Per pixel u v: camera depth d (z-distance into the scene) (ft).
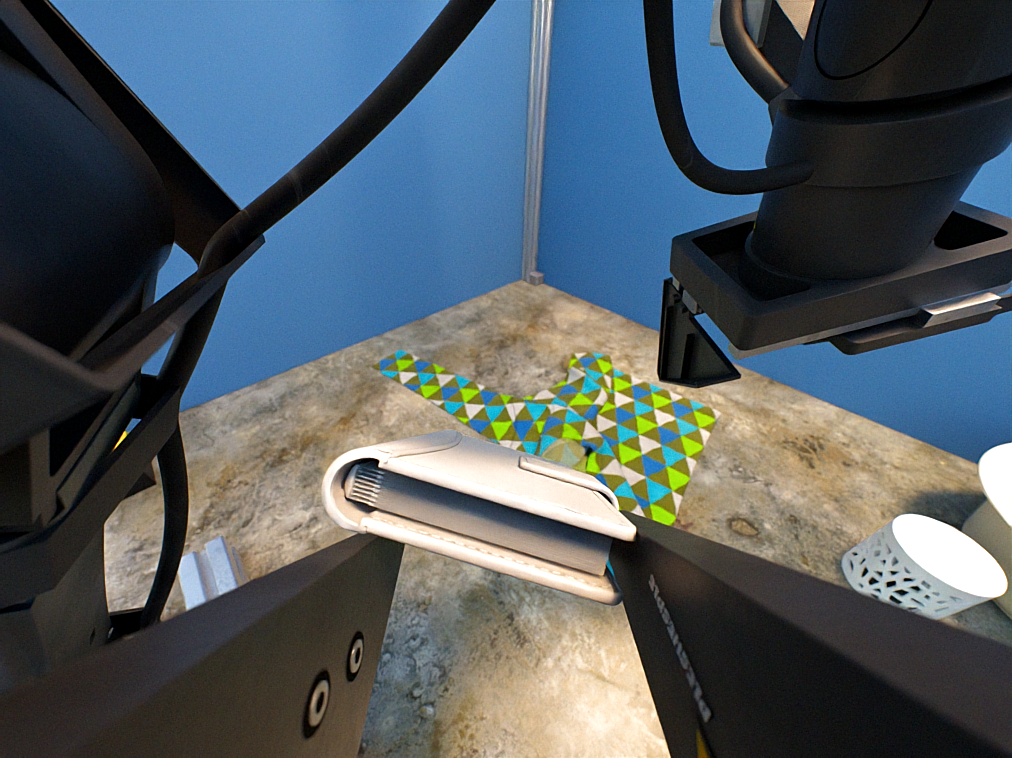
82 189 0.216
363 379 2.098
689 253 0.553
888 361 1.727
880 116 0.333
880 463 1.663
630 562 0.284
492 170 2.472
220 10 1.337
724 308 0.486
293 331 2.065
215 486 1.528
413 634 1.121
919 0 0.277
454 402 1.941
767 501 1.501
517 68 2.244
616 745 0.939
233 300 1.793
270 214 0.346
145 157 0.294
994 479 1.204
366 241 2.107
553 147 2.519
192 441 1.719
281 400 1.949
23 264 0.169
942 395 1.645
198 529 1.380
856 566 1.235
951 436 1.685
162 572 0.532
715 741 0.176
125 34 1.224
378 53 1.721
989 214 0.443
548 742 0.941
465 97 2.106
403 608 1.177
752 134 1.722
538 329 2.560
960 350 1.545
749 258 0.511
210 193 0.341
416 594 1.209
